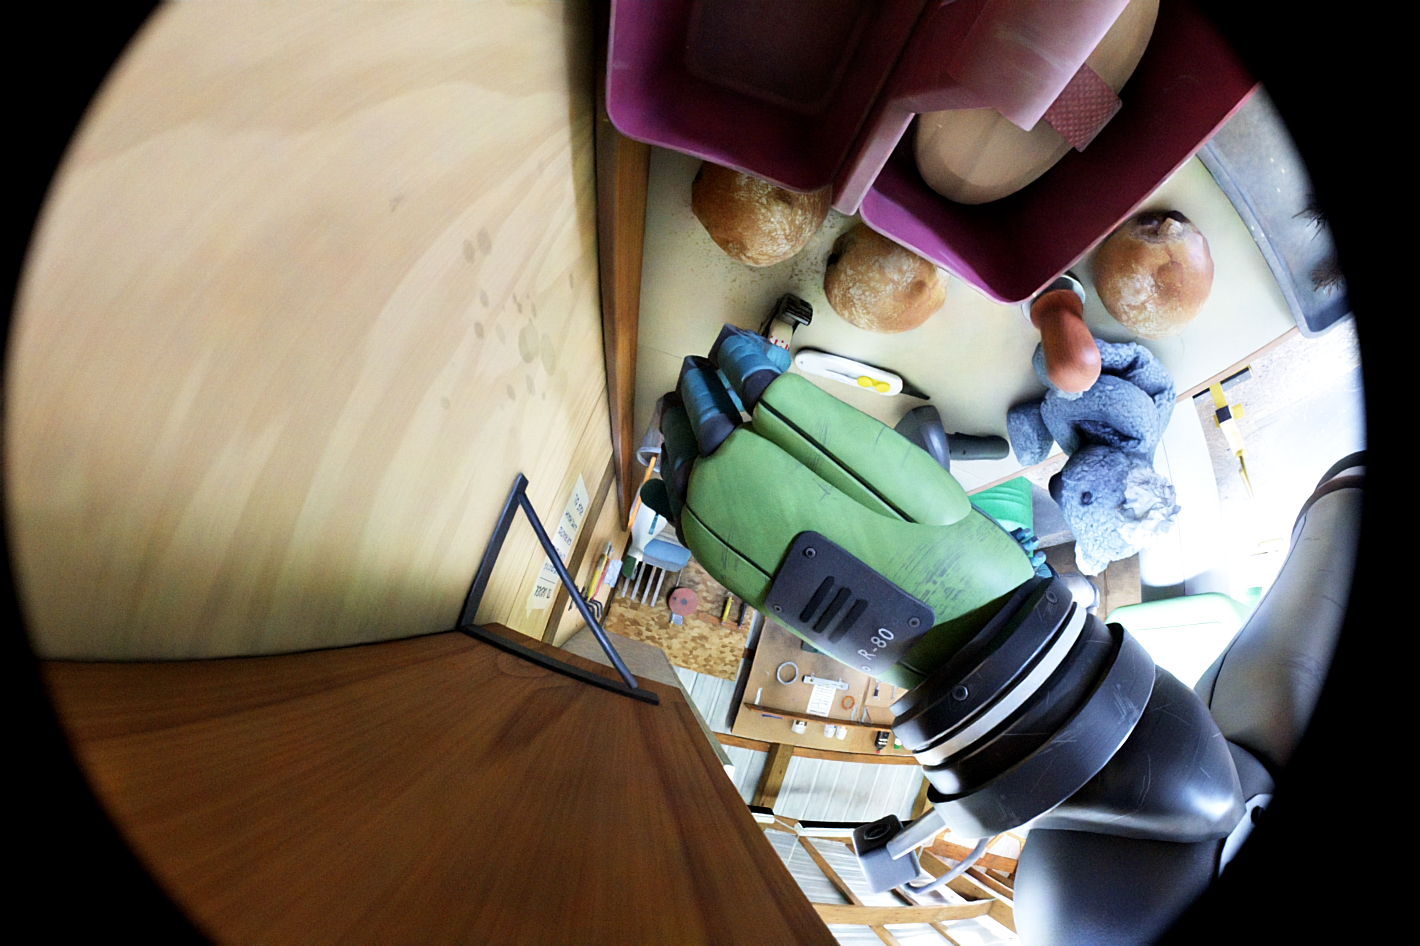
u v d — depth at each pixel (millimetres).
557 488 416
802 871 1795
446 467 183
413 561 171
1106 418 223
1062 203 126
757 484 99
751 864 77
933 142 147
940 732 59
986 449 390
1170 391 181
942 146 146
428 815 58
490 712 134
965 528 74
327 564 108
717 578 123
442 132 93
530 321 223
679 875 67
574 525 572
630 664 894
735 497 103
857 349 379
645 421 709
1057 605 57
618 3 97
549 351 270
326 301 82
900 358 366
